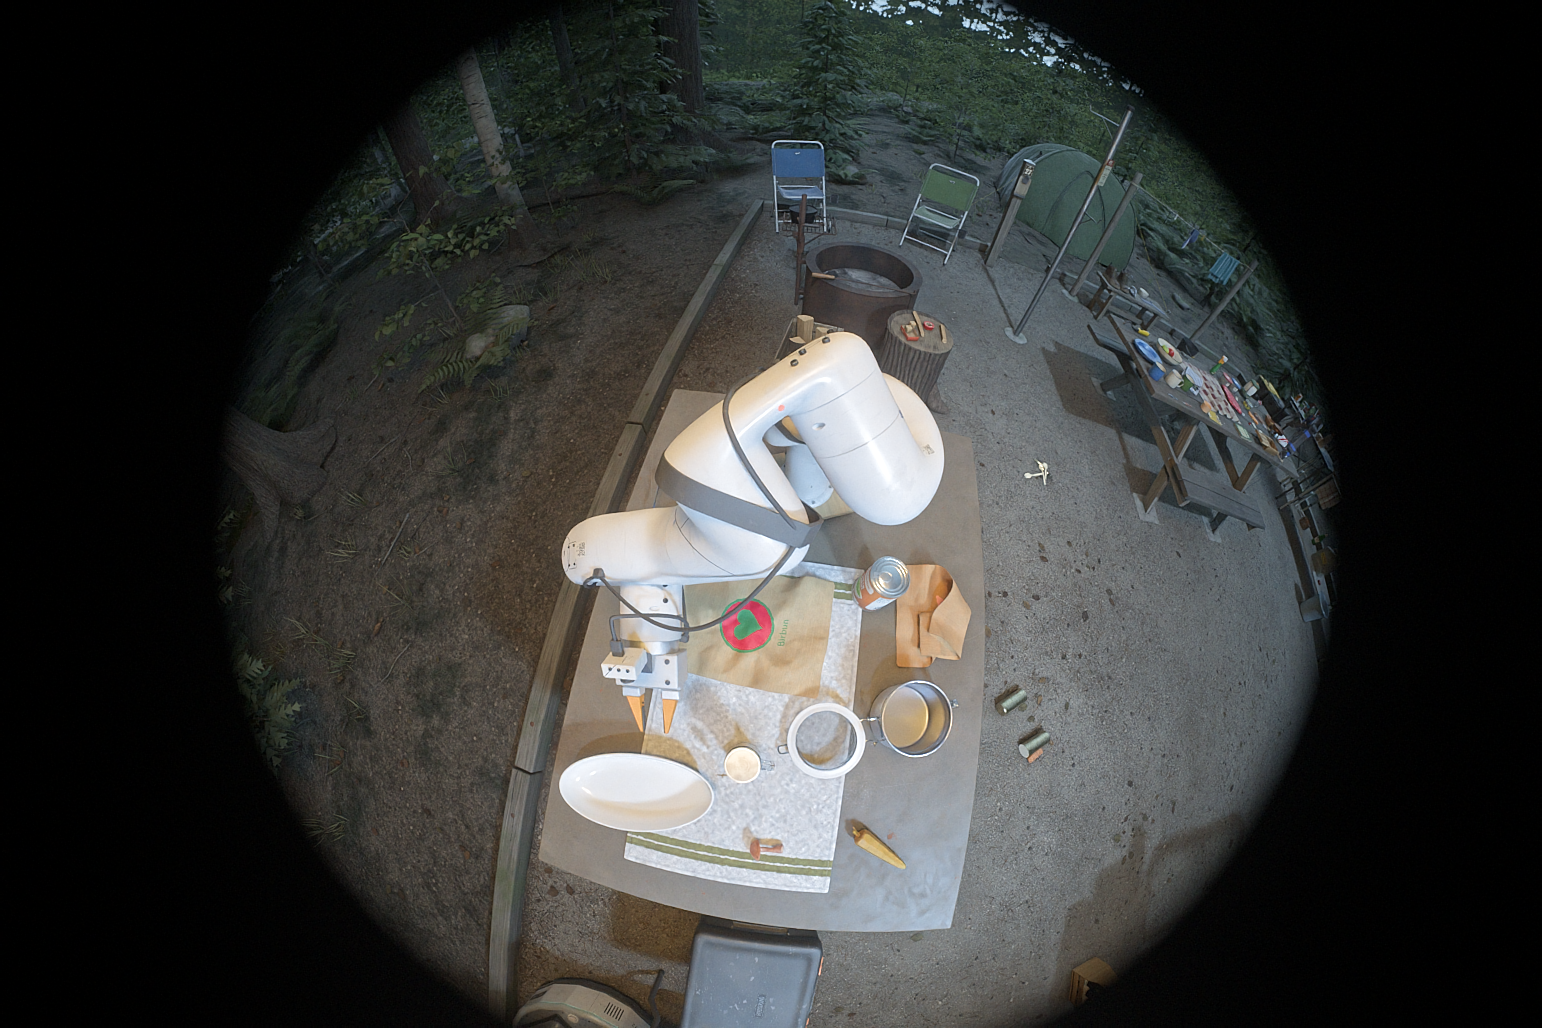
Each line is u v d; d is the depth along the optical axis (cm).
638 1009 79.0
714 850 52.2
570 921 100.3
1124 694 147.1
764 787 57.7
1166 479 178.8
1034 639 161.9
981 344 256.7
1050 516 192.3
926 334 184.1
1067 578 175.9
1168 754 129.1
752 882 49.8
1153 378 147.8
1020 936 97.3
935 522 81.1
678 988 90.2
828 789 57.7
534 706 133.4
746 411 25.4
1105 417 233.8
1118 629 162.9
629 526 38.1
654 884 48.9
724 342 242.0
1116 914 92.9
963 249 338.4
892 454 28.5
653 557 37.0
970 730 62.3
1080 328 289.4
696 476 26.1
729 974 61.3
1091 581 175.3
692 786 56.6
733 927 72.2
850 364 25.3
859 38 265.0
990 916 104.5
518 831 108.8
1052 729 142.3
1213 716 134.8
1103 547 184.7
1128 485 206.2
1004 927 100.8
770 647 68.3
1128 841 111.5
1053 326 282.9
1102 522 192.1
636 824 51.1
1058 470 207.2
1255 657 148.0
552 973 85.6
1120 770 129.6
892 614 72.2
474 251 176.5
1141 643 158.8
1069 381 248.0
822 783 58.1
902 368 192.1
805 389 25.4
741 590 72.6
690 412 92.3
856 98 331.7
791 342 197.0
